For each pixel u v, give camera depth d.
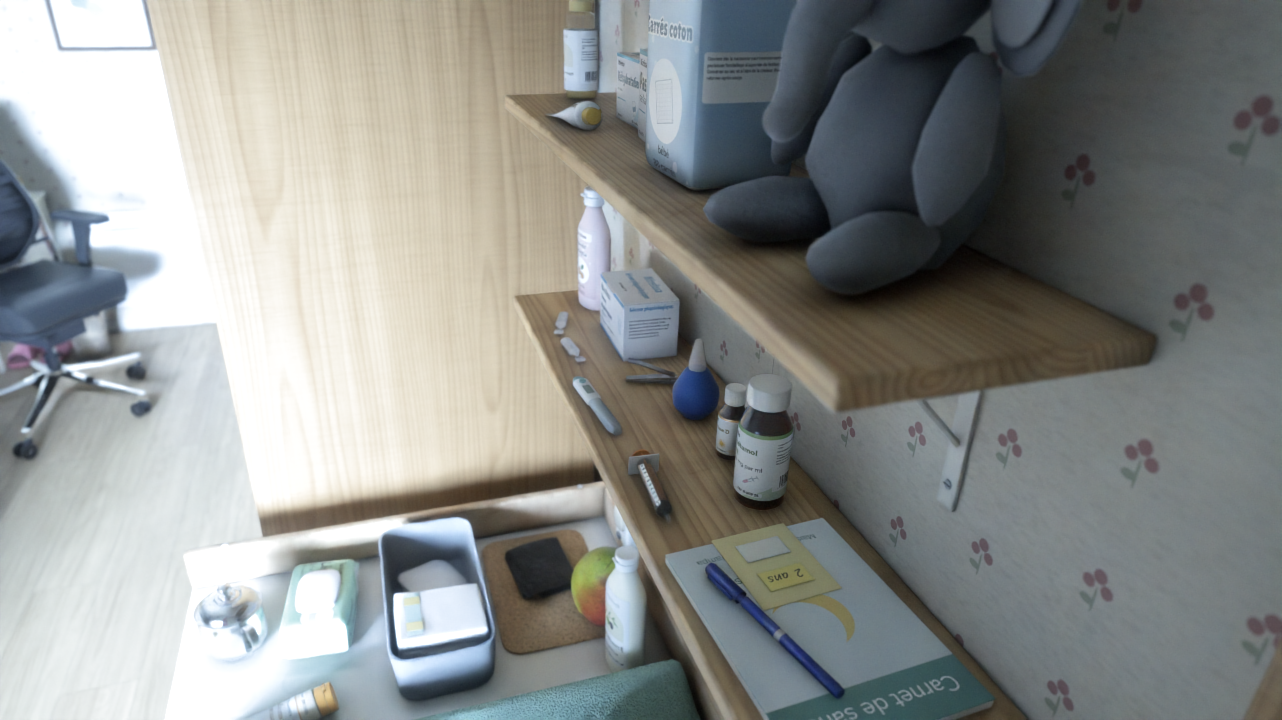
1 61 3.708
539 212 1.375
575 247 1.422
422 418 1.469
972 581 0.595
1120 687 0.480
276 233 1.260
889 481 0.681
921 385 0.388
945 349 0.404
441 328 1.408
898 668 0.579
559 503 1.482
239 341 1.312
